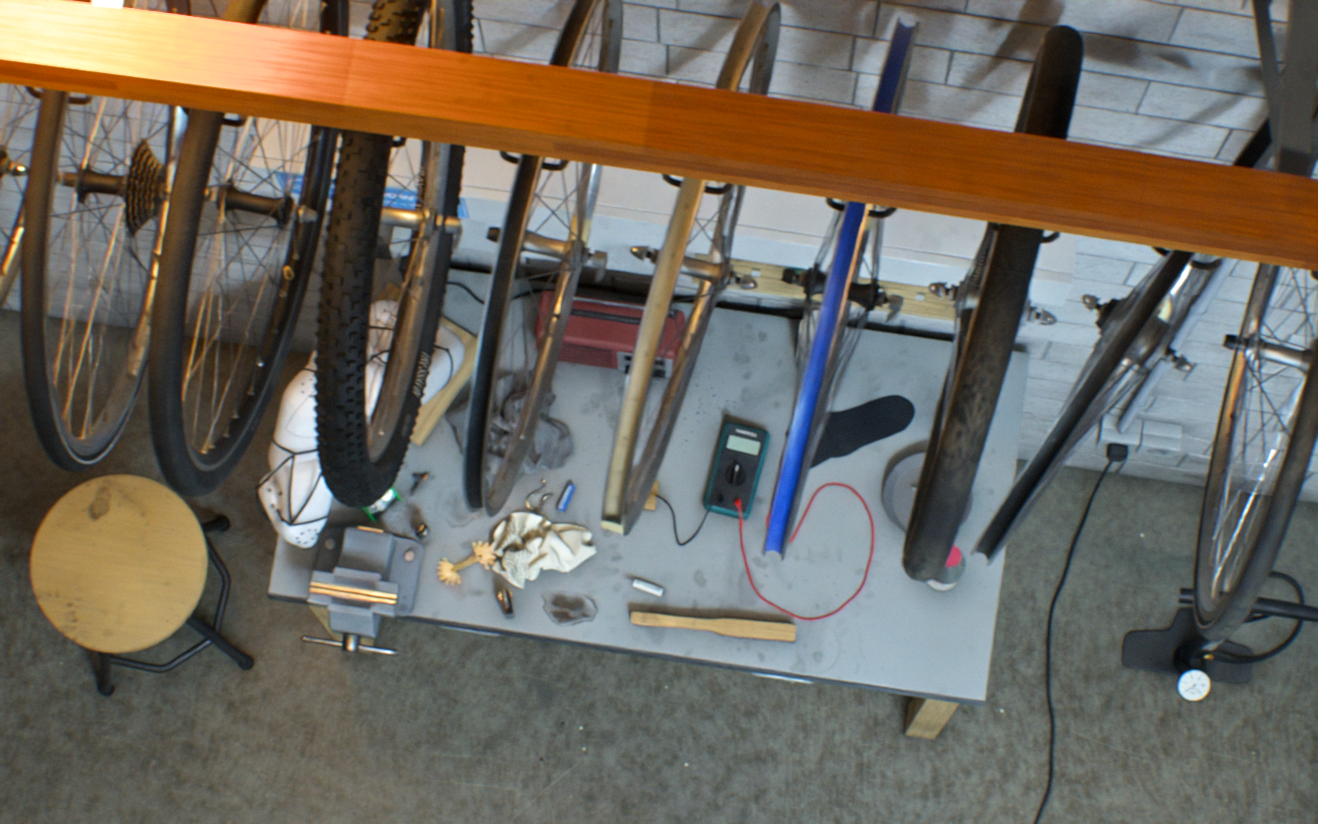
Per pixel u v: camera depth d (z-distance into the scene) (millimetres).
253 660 5461
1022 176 2696
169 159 3519
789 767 5414
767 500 4663
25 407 5591
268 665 5465
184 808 5397
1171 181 2695
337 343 2888
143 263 5117
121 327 5631
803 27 3520
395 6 2922
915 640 4606
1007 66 3530
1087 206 2689
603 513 3081
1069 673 5456
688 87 2719
